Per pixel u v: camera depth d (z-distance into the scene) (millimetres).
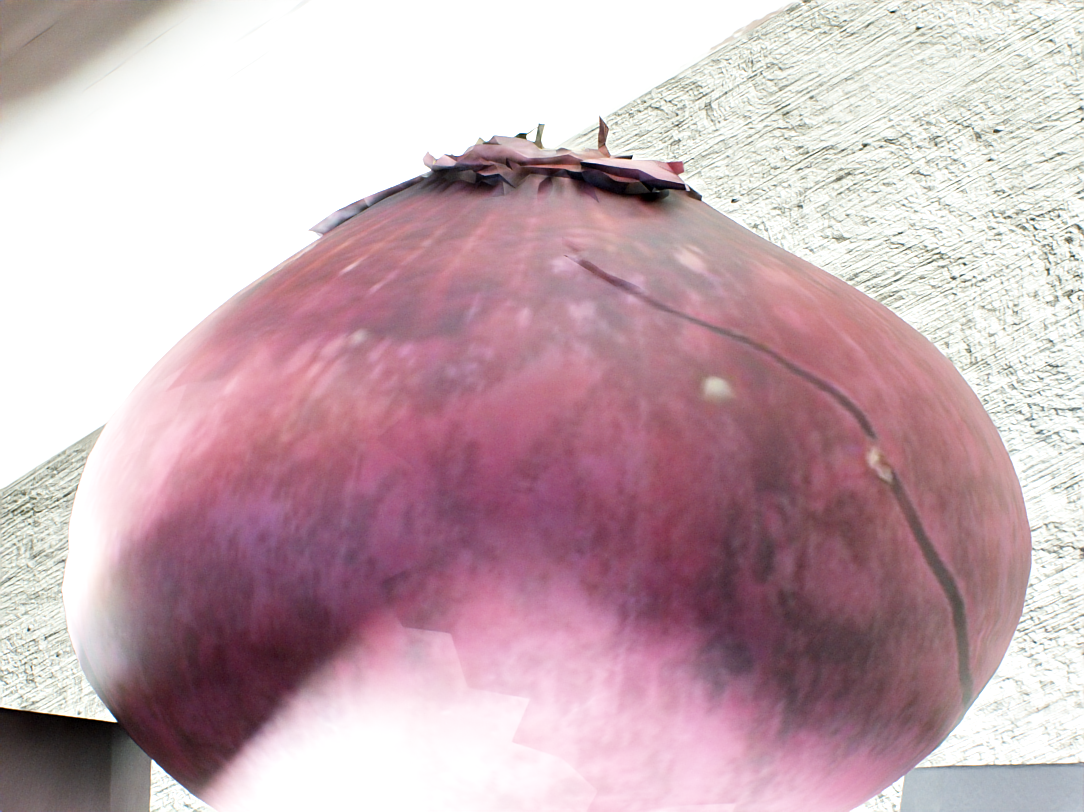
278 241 205
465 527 115
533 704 115
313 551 117
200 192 199
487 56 190
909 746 131
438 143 198
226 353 130
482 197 138
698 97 388
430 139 197
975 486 132
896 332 136
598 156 143
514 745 117
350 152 197
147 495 126
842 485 121
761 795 124
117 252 204
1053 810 120
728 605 116
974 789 134
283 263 141
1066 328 278
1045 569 250
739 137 368
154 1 180
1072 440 262
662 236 133
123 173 195
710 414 119
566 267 127
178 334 216
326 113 193
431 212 137
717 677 117
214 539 121
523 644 114
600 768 118
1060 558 250
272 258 208
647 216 136
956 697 132
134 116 190
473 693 115
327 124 194
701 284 128
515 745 117
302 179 199
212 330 135
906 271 309
